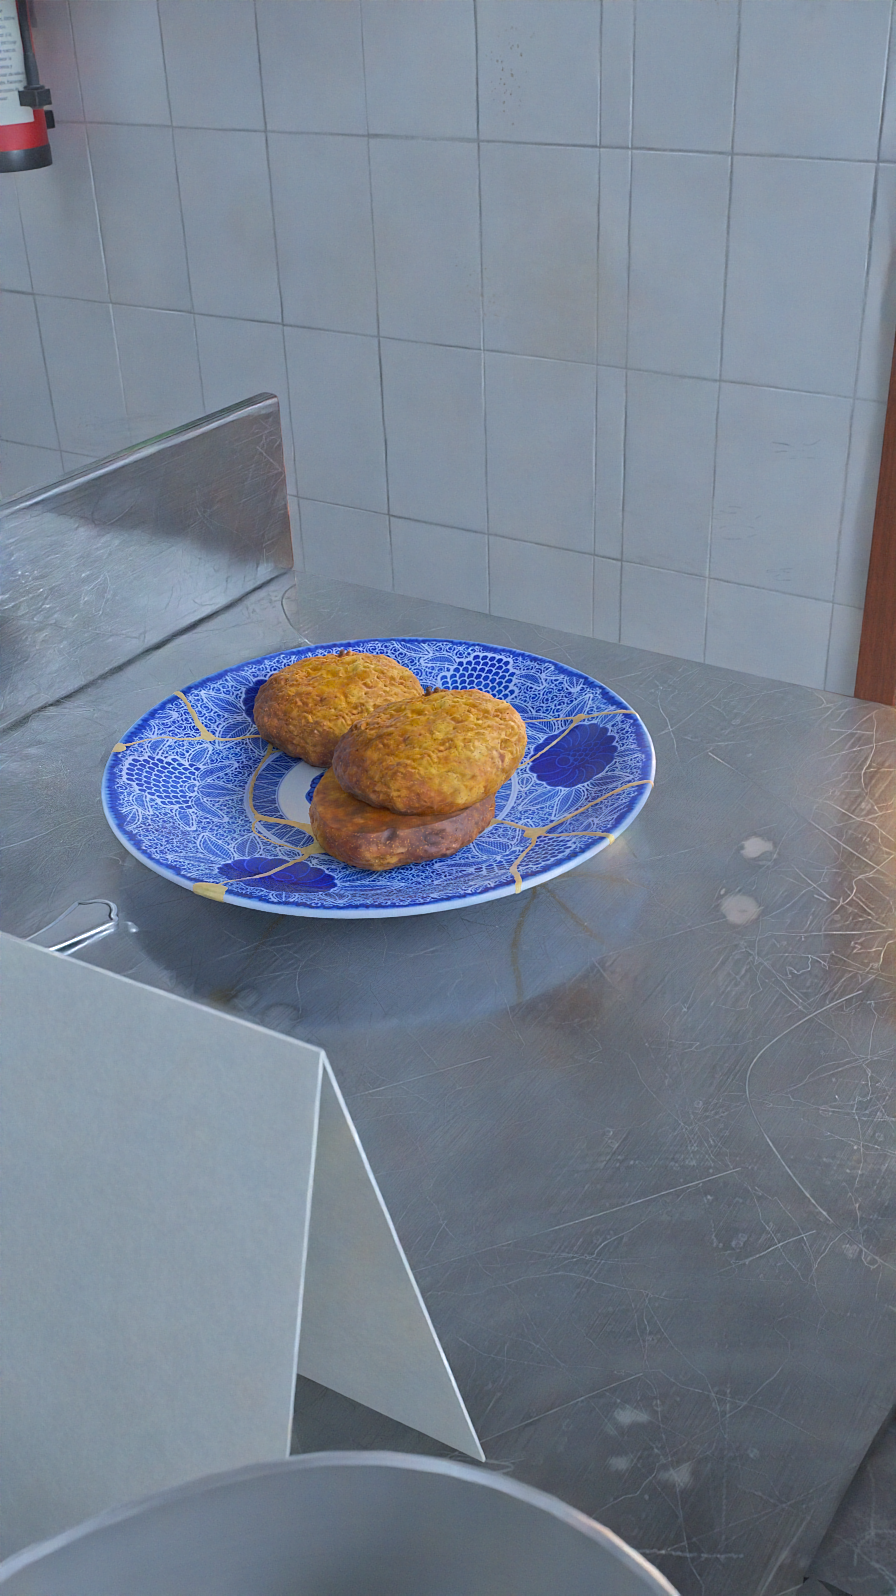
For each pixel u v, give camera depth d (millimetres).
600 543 2386
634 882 562
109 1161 265
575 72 2059
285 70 2306
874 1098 457
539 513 2424
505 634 756
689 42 1958
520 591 2515
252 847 571
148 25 2405
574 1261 407
